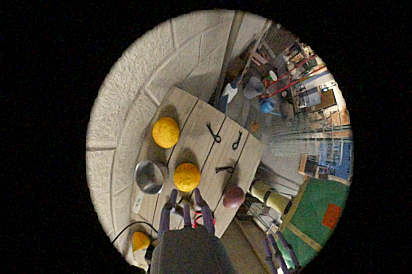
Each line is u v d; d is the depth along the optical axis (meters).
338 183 0.096
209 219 0.085
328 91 0.881
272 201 0.374
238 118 1.092
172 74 0.146
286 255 0.116
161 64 0.096
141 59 0.054
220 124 0.224
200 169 0.218
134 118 0.109
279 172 1.520
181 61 0.140
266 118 1.275
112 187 0.085
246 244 0.741
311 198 0.155
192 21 0.059
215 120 0.219
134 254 0.140
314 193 0.152
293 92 1.109
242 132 0.247
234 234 0.880
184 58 0.140
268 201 0.402
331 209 0.081
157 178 0.182
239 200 0.196
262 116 1.236
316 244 0.068
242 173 0.260
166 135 0.154
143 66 0.065
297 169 1.870
